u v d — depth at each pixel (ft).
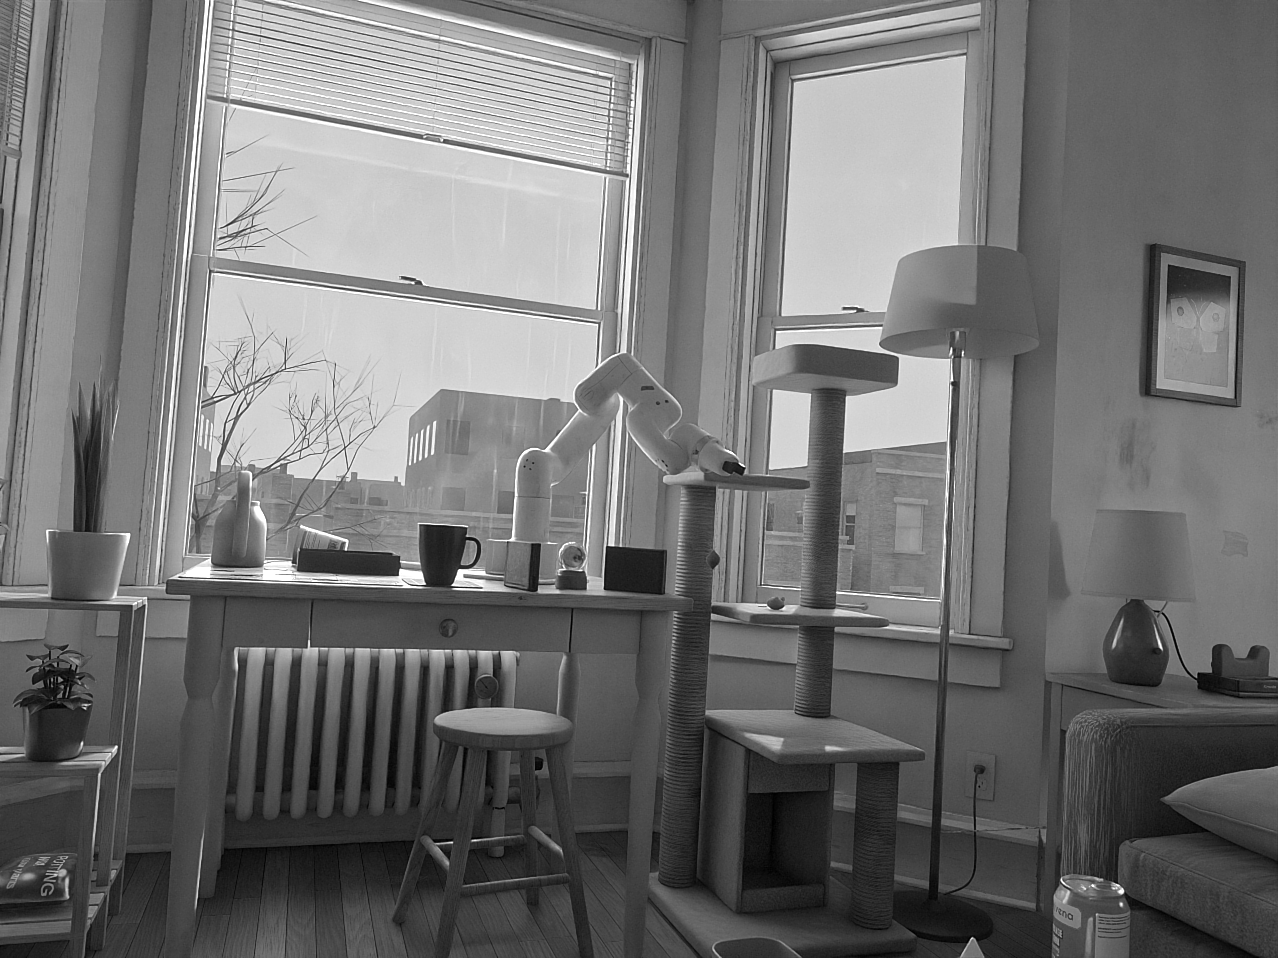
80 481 6.287
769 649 8.790
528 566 5.793
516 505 6.925
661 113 9.465
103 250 7.803
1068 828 5.474
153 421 7.892
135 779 7.804
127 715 6.632
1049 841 7.600
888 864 6.836
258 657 7.607
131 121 7.975
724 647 8.979
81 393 6.429
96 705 7.761
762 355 7.821
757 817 7.944
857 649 8.444
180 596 7.838
